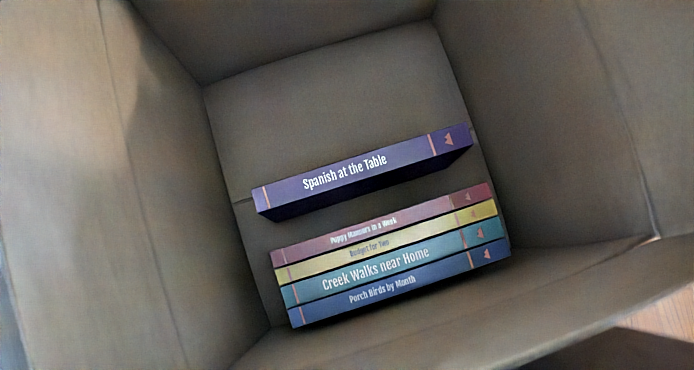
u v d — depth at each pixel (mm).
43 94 217
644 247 292
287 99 630
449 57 634
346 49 638
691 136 262
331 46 639
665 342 188
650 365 172
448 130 486
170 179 387
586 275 283
